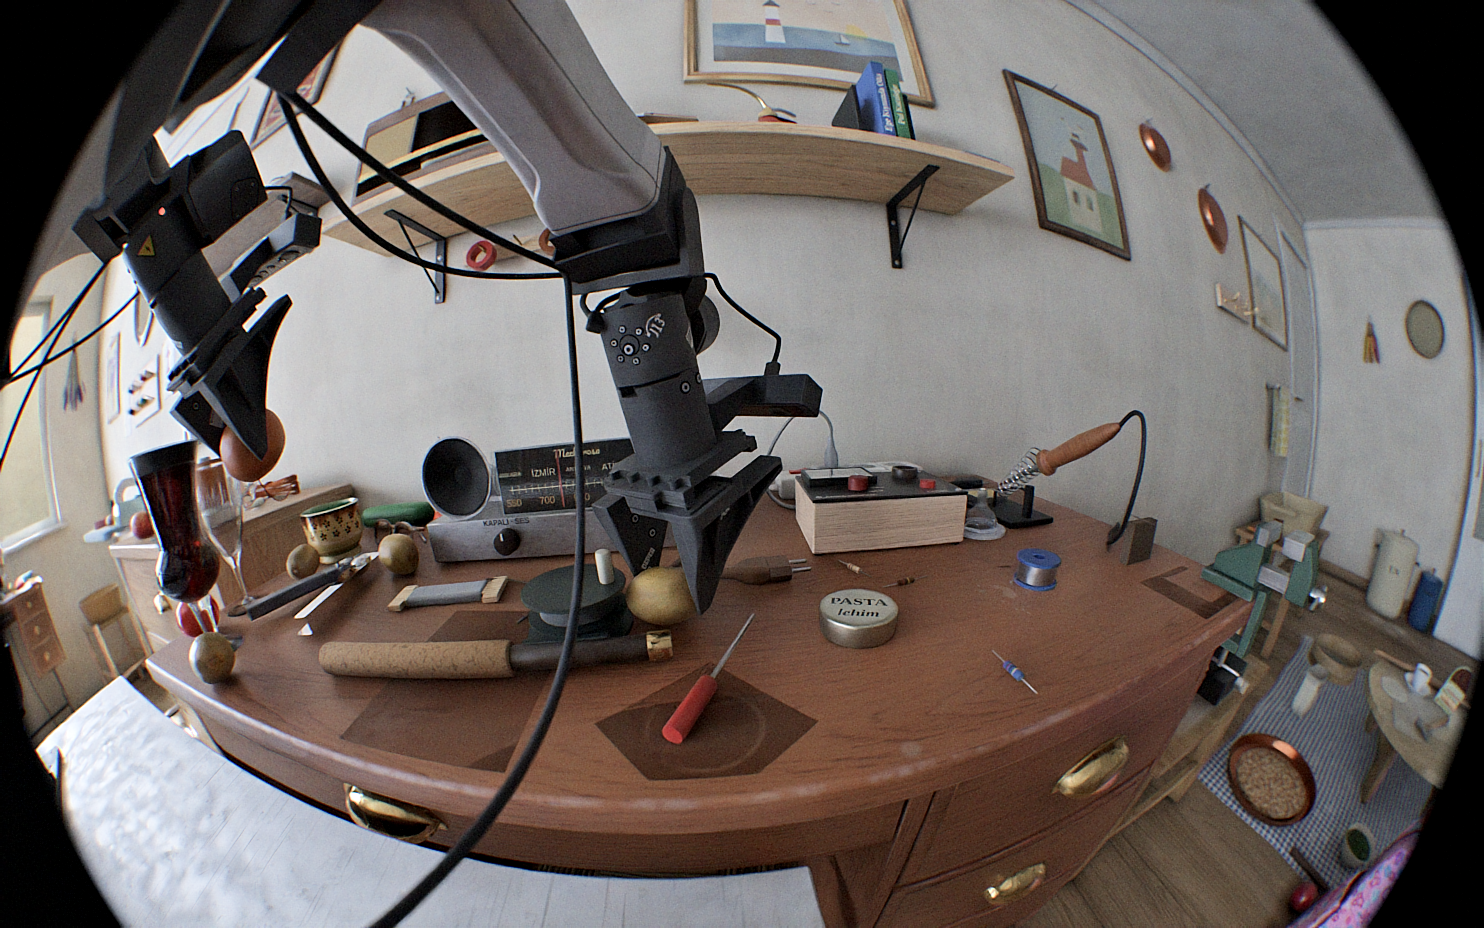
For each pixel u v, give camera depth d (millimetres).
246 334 136
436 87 454
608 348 241
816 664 248
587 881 138
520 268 602
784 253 644
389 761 145
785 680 235
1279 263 701
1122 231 656
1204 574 252
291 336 545
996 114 582
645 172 164
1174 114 546
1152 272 699
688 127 406
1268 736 444
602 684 233
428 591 329
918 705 201
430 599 319
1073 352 734
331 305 551
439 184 389
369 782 139
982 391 736
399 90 432
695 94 546
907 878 245
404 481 665
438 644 220
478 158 380
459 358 626
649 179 167
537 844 191
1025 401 750
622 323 226
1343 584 734
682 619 290
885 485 446
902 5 477
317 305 543
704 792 158
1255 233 659
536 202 161
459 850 66
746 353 681
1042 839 267
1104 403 772
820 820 201
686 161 484
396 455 651
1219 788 442
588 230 199
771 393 322
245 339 136
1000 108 577
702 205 610
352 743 148
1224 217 629
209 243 91
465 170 382
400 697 196
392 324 589
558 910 119
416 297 585
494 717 195
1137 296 713
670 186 192
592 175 149
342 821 125
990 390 737
